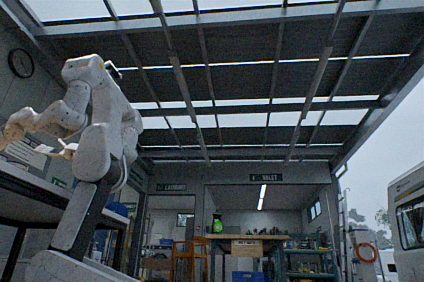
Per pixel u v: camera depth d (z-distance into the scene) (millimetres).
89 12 2966
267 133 5303
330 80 3805
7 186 884
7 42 2710
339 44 3215
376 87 3913
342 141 5489
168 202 9126
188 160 6538
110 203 4435
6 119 2658
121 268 5816
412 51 3154
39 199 1033
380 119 4025
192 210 9915
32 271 957
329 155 6127
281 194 7820
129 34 3215
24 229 1822
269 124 4987
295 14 2636
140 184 6119
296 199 8280
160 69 3748
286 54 3397
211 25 2756
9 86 2721
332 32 2701
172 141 5794
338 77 3671
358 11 2562
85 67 1107
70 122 1045
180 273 7943
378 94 4047
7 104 2692
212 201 8138
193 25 2762
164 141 5813
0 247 2559
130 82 4026
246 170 6483
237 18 2704
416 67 3172
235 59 3525
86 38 3291
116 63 3673
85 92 1085
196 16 2787
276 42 3221
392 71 3585
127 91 4239
